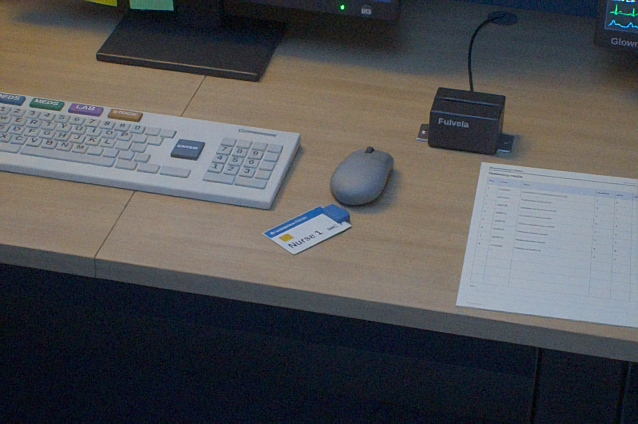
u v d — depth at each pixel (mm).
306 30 2265
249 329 2758
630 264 1808
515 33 2277
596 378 1930
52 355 2856
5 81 2117
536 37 2269
